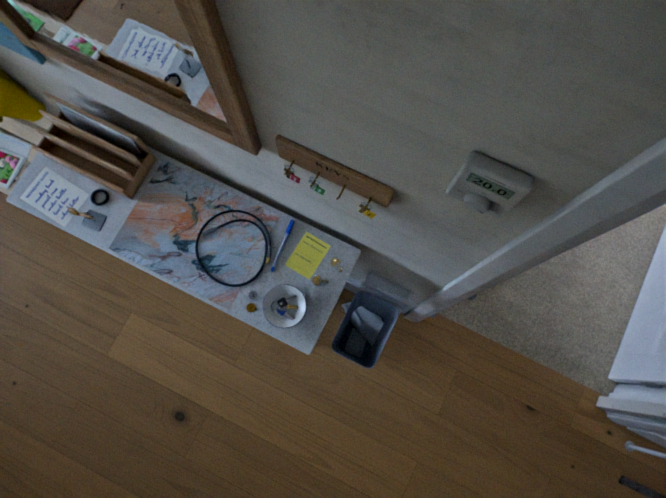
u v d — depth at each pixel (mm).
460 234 940
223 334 2076
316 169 940
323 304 1303
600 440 1993
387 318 1989
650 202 542
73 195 1364
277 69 689
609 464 1975
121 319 2088
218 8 619
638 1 357
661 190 510
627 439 1995
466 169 643
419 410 2014
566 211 641
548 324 2089
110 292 2112
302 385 2033
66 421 2002
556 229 697
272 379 2038
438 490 1952
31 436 1990
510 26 429
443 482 1958
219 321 2087
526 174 629
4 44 1145
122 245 1334
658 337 1852
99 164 1342
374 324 2070
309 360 2054
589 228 651
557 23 404
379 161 809
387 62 557
